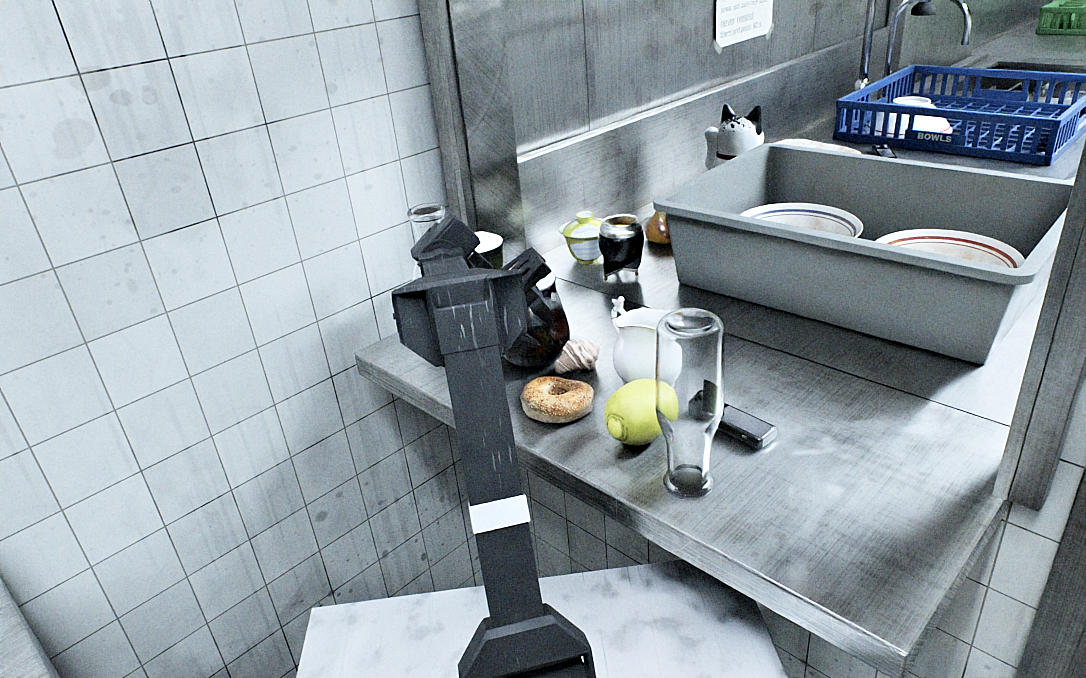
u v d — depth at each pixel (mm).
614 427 877
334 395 1232
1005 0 2965
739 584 753
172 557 1107
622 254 1275
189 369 1044
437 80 1154
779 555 744
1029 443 745
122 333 966
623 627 785
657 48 1570
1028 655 870
